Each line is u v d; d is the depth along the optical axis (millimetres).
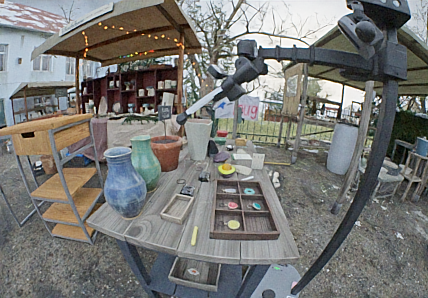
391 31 153
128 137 1906
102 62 2828
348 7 182
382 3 110
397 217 970
